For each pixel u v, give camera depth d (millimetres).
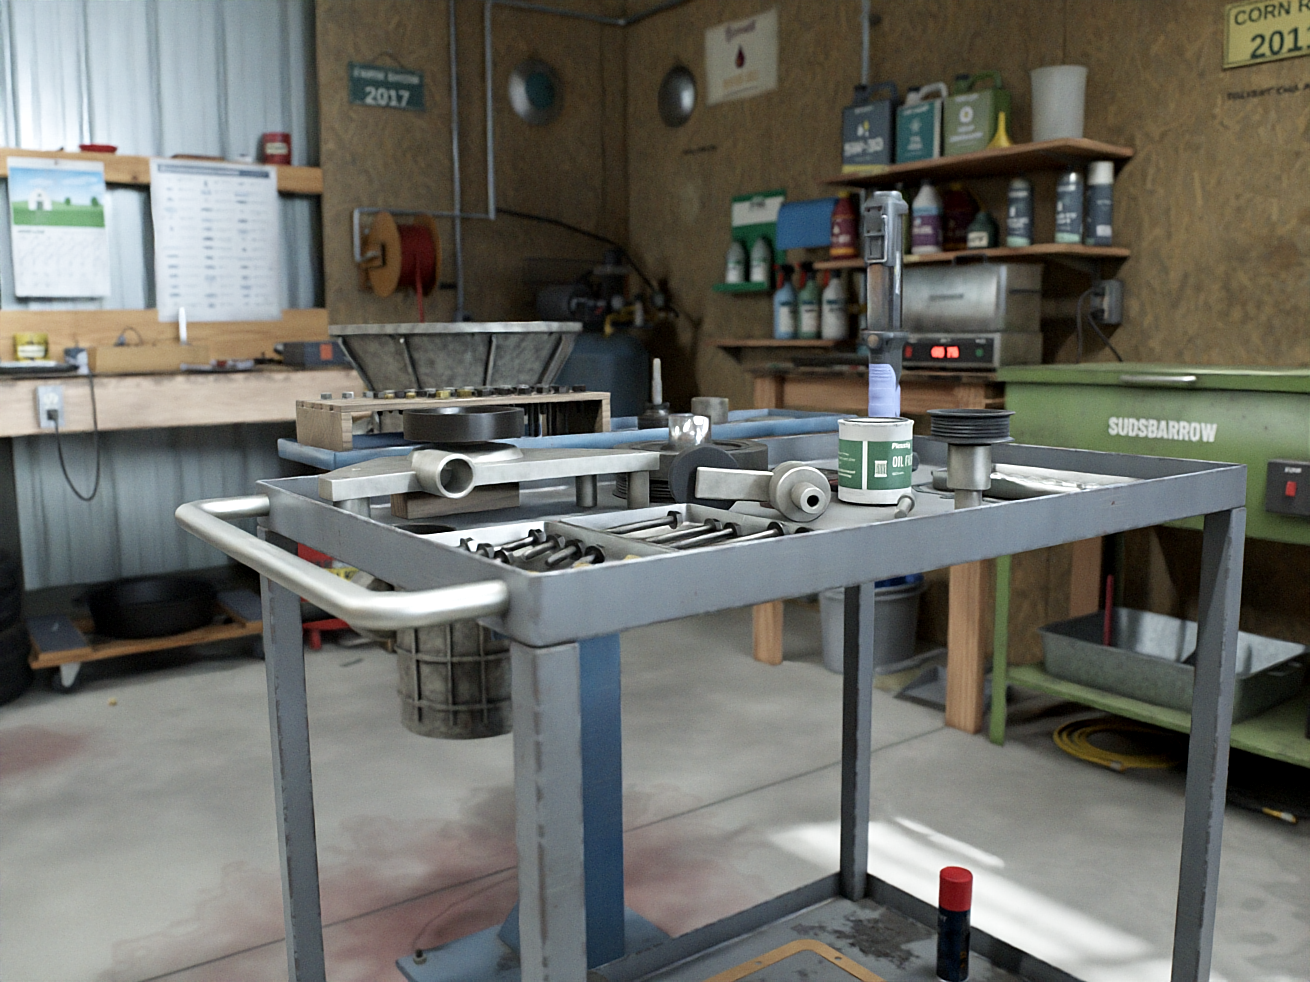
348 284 4060
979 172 3172
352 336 1672
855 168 3406
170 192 3660
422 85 4139
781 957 1493
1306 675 2621
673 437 1236
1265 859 2062
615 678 1566
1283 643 2508
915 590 3286
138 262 3754
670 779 2506
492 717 1793
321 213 4110
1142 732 2734
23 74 3484
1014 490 1165
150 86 3718
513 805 2372
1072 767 2536
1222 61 2652
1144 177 2849
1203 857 1185
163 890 1996
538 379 1757
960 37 3276
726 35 4126
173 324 3716
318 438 1274
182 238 3699
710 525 946
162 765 2597
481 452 1064
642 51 4561
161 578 3604
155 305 3802
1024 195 2887
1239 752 2600
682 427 1227
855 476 1138
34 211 3424
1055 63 3027
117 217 3701
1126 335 2933
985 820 2267
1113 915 1878
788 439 1504
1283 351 2602
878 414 1373
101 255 3552
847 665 1611
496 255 4402
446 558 737
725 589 731
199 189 3713
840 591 3199
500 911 1927
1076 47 2970
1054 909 1904
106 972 1726
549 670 656
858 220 3422
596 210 4652
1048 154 2808
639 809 2347
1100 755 2585
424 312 4248
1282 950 1749
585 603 666
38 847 2162
